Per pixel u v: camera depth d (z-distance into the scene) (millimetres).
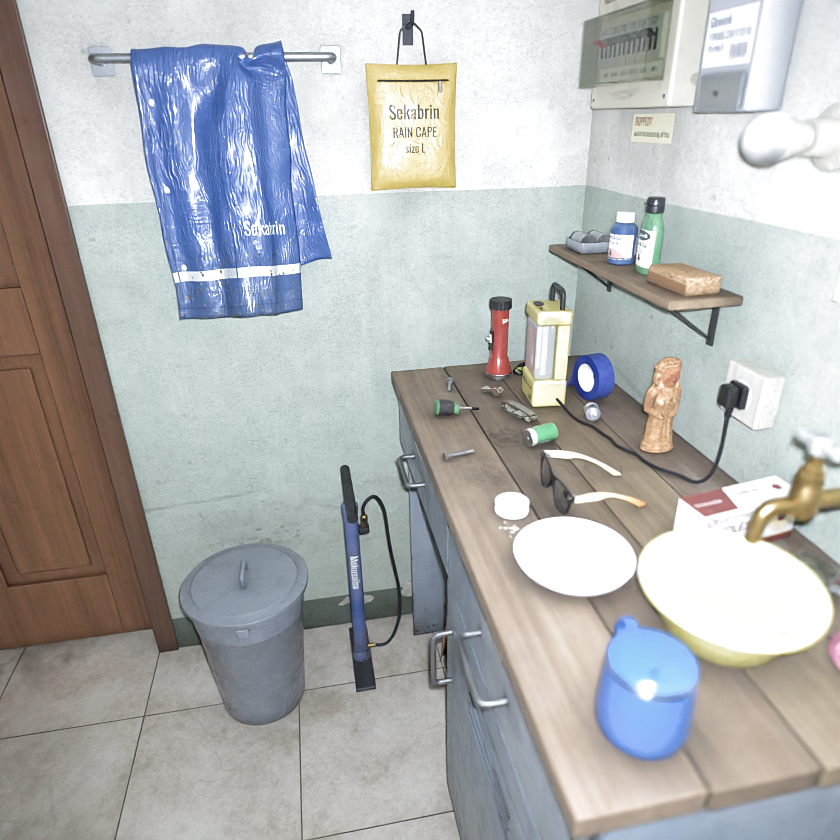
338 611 1890
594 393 1300
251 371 1516
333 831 1352
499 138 1392
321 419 1606
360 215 1407
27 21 1148
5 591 1743
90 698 1677
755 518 667
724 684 664
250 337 1480
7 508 1643
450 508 974
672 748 568
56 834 1354
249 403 1551
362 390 1592
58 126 1227
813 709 634
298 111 1238
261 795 1427
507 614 765
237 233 1259
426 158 1320
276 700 1564
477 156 1399
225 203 1239
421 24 1268
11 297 1421
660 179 1169
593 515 950
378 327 1528
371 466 1693
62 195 1270
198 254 1285
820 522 870
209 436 1569
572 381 1387
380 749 1527
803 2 810
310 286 1455
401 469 1305
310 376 1550
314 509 1719
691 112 1059
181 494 1623
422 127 1295
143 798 1425
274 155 1246
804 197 841
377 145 1300
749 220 949
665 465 1081
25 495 1637
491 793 906
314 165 1345
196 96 1179
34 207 1352
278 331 1486
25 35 1156
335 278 1458
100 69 1197
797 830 637
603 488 1018
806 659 692
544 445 1154
